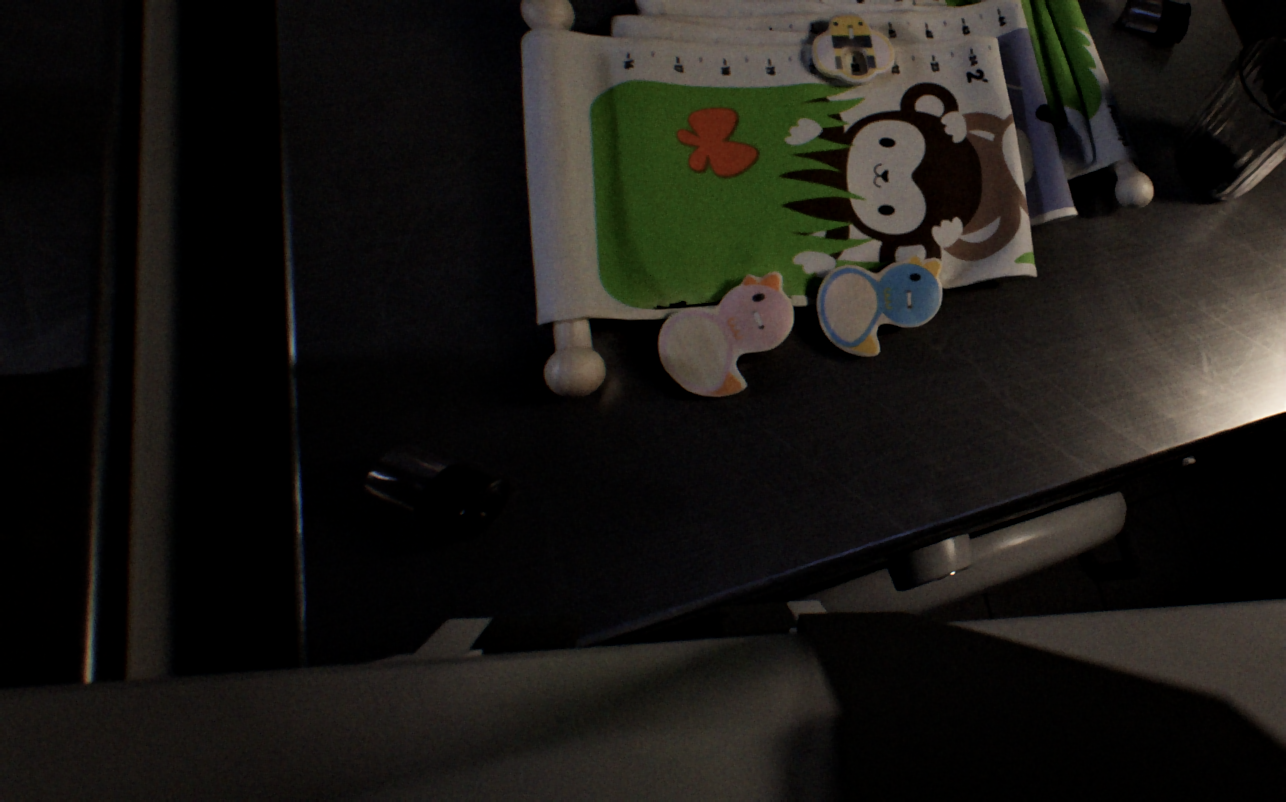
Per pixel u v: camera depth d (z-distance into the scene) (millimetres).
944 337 440
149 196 375
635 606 350
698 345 389
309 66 396
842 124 460
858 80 462
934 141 472
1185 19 555
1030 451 429
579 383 357
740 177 431
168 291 374
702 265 403
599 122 414
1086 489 461
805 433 399
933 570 438
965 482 412
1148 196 484
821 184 440
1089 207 501
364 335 359
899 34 494
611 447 371
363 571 327
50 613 295
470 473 333
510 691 52
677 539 364
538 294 371
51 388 320
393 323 364
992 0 511
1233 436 486
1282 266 528
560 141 394
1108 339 469
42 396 318
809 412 403
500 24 434
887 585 556
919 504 401
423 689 51
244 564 385
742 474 383
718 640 67
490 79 421
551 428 367
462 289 378
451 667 55
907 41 492
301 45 399
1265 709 58
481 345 371
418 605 328
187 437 366
